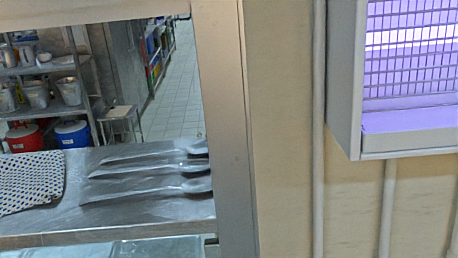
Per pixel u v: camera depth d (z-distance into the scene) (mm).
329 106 526
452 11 502
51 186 844
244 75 434
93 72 3996
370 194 620
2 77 6699
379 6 500
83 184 878
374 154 452
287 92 552
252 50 528
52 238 734
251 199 499
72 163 980
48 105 3929
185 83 6368
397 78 538
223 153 472
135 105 4075
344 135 467
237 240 525
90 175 903
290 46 526
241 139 465
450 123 496
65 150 1057
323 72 518
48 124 4805
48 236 732
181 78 6664
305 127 574
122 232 728
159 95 5920
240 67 430
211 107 449
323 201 626
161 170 902
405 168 602
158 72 6557
